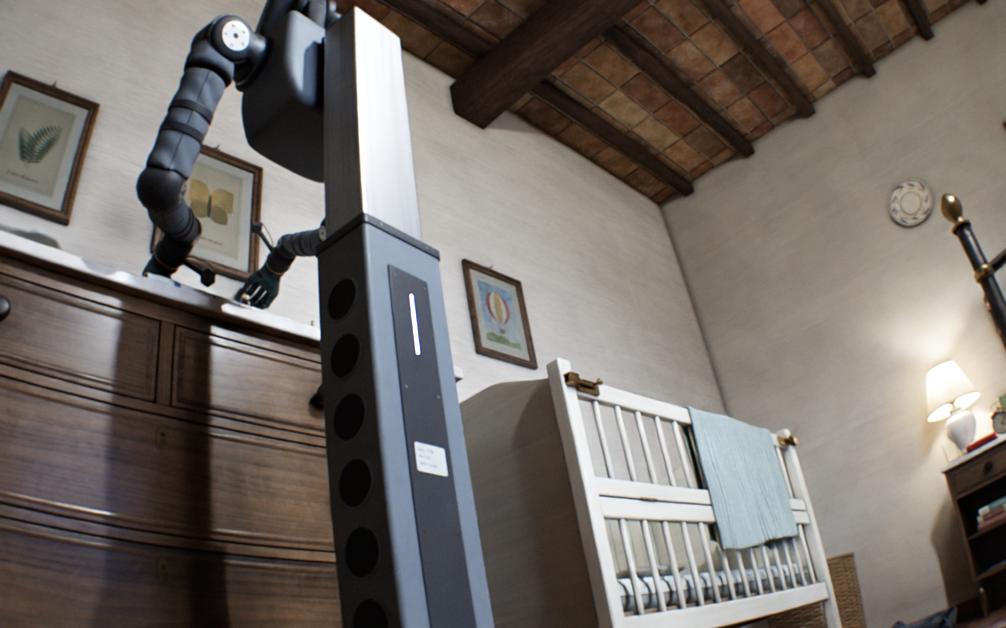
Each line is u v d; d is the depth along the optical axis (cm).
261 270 177.7
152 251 169.6
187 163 102.8
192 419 102.8
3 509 73.6
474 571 74.3
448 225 270.5
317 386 123.9
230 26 106.2
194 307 110.4
